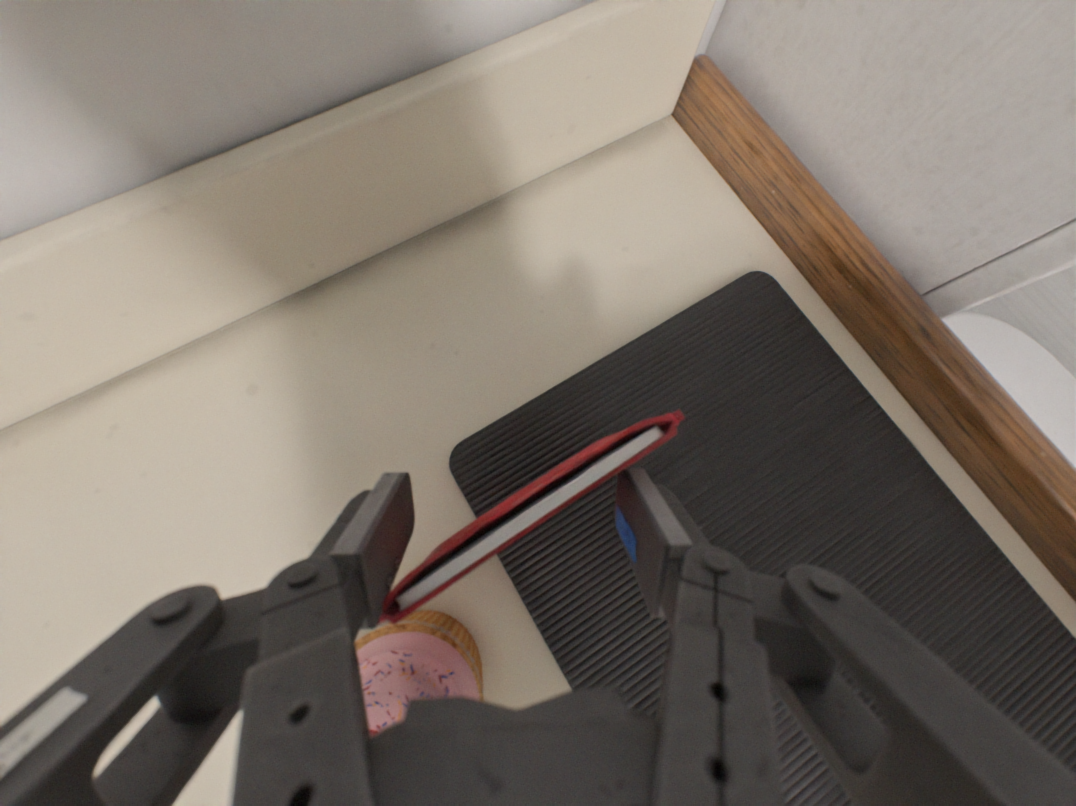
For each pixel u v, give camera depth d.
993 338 0.633
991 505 0.189
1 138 0.111
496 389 0.194
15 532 0.172
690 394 0.192
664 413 0.190
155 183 0.134
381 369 0.194
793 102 0.197
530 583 0.170
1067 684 0.168
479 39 0.154
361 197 0.172
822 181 0.204
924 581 0.175
